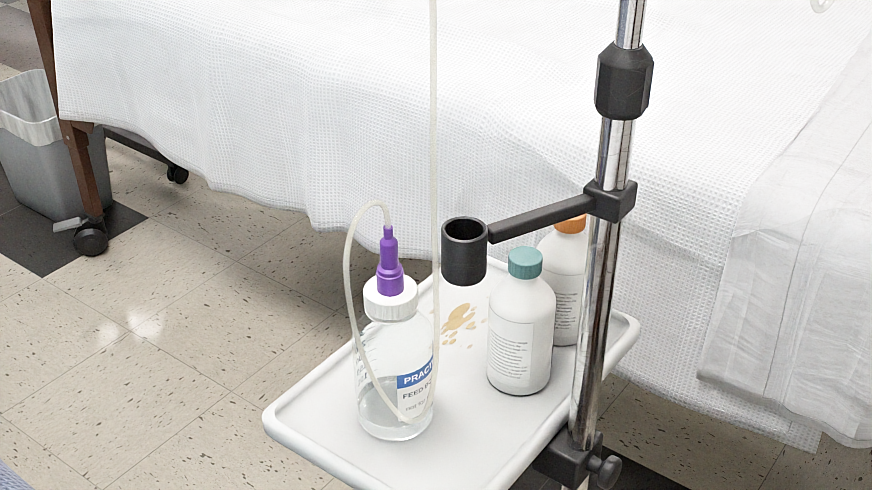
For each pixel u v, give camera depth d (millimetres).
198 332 2010
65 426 1793
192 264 2204
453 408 908
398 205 1488
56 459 1727
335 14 1589
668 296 1274
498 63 1423
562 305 945
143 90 1787
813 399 1186
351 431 884
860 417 1153
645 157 1221
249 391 1867
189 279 2158
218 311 2066
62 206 2277
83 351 1963
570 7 1613
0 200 2427
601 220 733
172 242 2276
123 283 2147
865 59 1442
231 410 1826
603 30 1532
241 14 1590
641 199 1226
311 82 1487
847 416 1162
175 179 2459
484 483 834
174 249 2253
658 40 1501
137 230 2317
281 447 1749
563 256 922
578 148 1262
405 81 1407
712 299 1233
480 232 683
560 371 949
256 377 1899
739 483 1679
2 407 1833
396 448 867
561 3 1628
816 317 1130
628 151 699
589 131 1266
